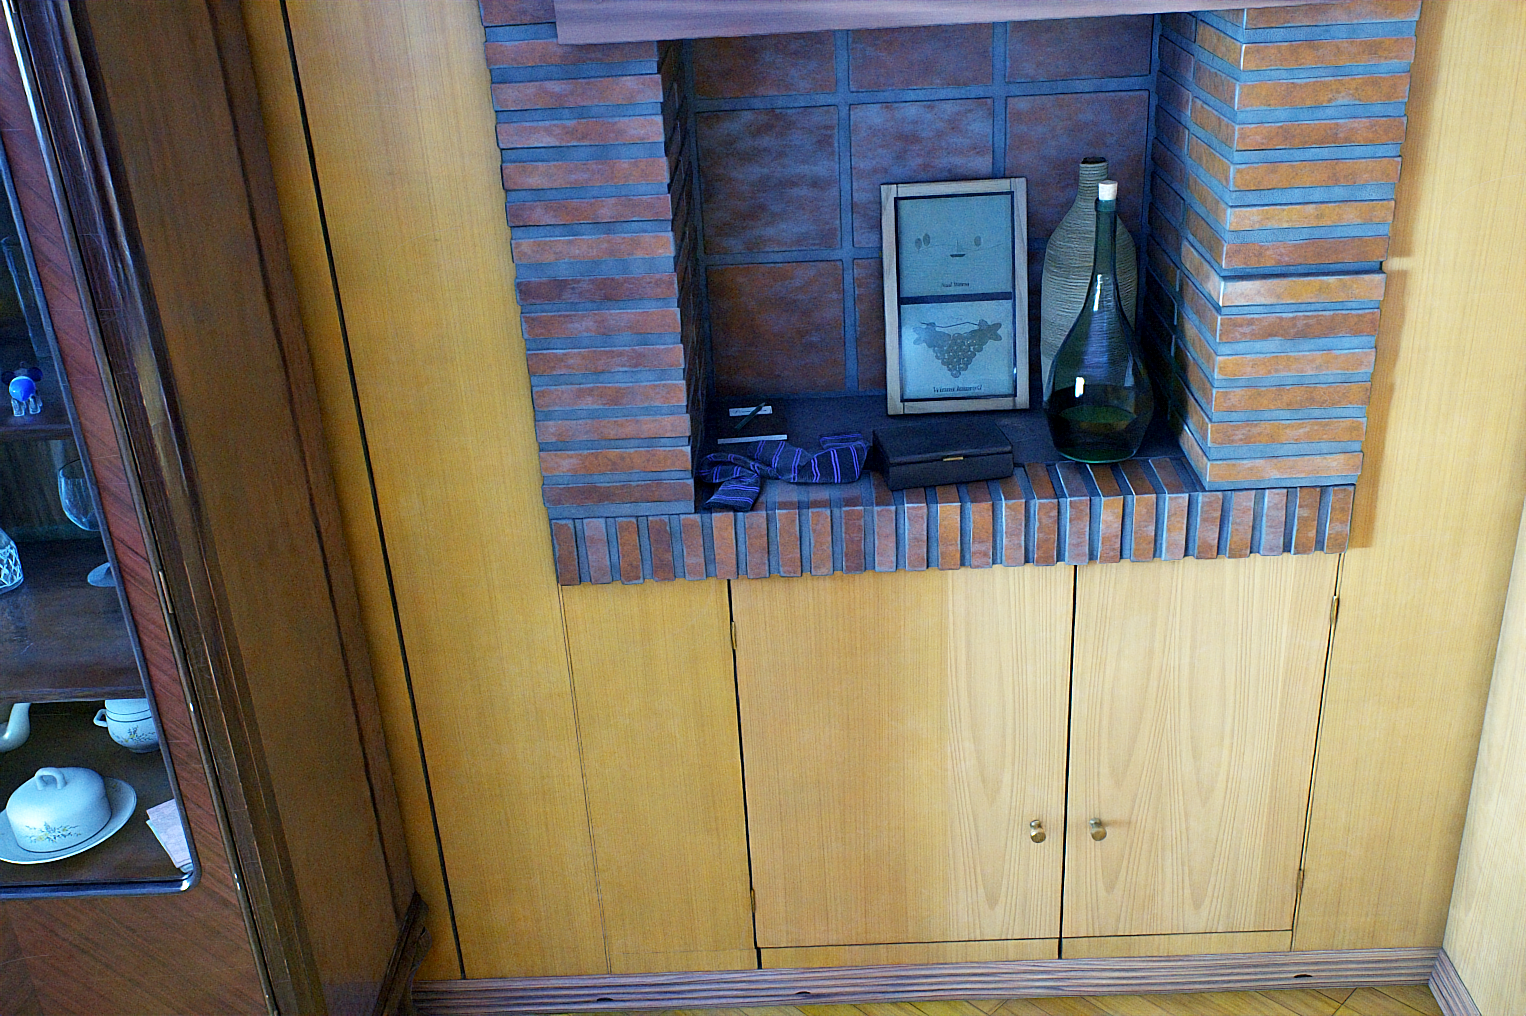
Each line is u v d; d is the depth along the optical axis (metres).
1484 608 2.063
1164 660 2.105
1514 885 2.069
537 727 2.166
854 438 2.169
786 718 2.155
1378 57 1.726
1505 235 1.836
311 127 1.795
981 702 2.139
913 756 2.181
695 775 2.200
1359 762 2.177
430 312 1.894
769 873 2.277
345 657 1.989
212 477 1.575
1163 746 2.168
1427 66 1.749
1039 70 2.123
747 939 2.334
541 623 2.090
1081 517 1.983
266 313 1.754
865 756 2.182
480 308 1.891
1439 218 1.827
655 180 1.797
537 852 2.265
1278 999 2.320
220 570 1.587
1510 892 2.082
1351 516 1.984
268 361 1.754
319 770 1.868
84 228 1.389
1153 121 2.156
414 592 2.071
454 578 2.061
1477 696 2.125
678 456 1.953
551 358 1.894
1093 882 2.278
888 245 2.195
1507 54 1.742
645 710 2.151
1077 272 2.106
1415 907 2.292
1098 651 2.100
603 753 2.185
